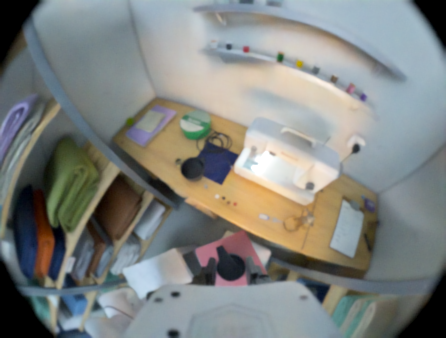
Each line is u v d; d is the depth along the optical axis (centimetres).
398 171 38.1
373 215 51.8
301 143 44.1
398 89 19.3
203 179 67.3
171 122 88.3
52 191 26.4
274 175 59.1
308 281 53.2
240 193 63.7
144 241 101.8
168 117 86.8
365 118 38.9
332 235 50.2
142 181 70.6
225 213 58.9
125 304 18.6
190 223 124.6
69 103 21.4
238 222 56.8
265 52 44.4
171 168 70.2
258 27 36.4
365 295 18.2
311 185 47.7
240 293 5.8
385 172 45.8
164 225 122.1
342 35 19.1
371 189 60.6
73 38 20.9
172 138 80.8
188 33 49.0
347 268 52.0
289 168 60.9
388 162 41.2
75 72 35.3
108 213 67.9
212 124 86.6
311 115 56.3
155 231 107.9
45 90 21.6
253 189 64.7
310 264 95.3
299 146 43.4
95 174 44.9
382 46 14.2
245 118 81.0
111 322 7.1
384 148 39.4
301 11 23.7
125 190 79.8
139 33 54.8
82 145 60.1
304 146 43.5
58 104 17.8
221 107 83.3
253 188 64.9
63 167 30.5
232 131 83.4
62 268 20.2
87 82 46.3
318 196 61.7
